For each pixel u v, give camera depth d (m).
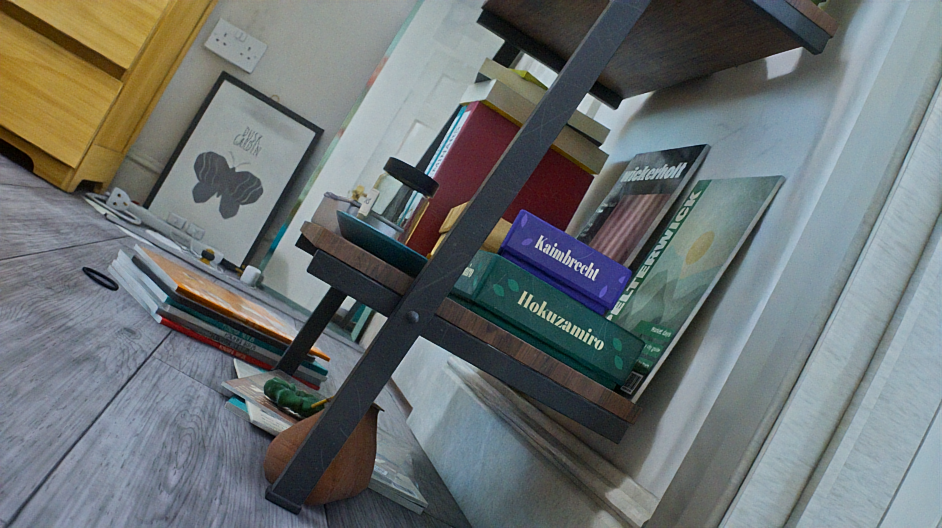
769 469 0.611
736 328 0.733
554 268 0.755
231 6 2.368
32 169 1.913
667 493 0.662
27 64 1.796
